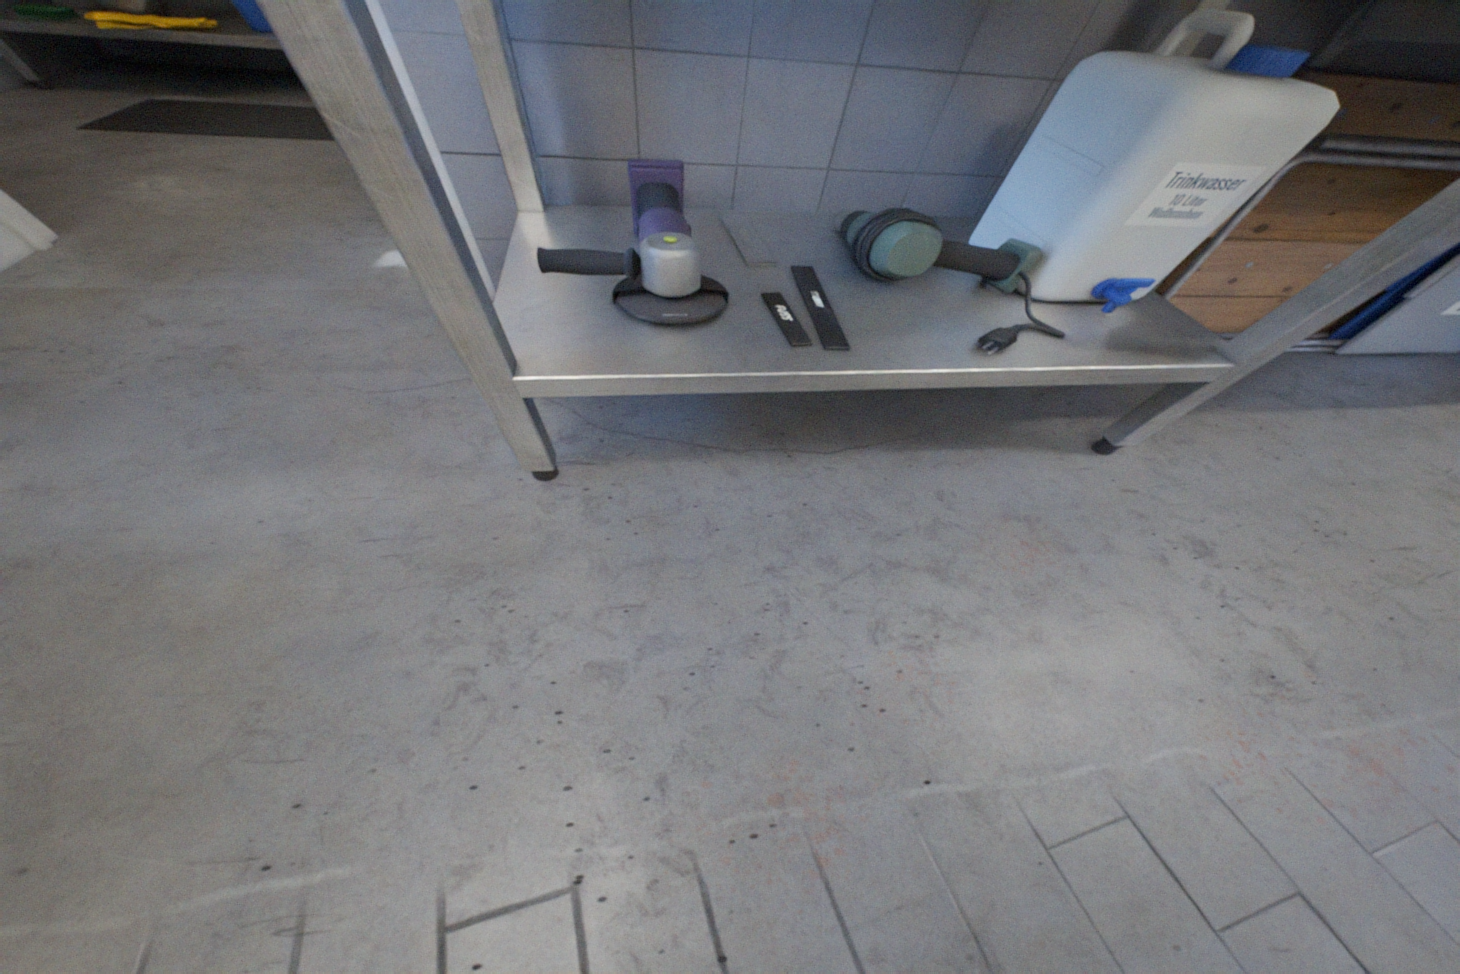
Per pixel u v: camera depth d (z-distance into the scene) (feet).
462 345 1.438
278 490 2.099
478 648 1.720
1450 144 2.494
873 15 2.087
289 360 2.667
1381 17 2.200
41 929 1.195
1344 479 2.667
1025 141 2.635
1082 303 2.246
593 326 1.824
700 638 1.804
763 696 1.685
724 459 2.418
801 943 1.280
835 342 1.848
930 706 1.704
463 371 2.715
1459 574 2.281
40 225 3.233
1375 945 1.364
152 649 1.638
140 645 1.643
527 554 1.983
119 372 2.506
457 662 1.683
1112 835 1.492
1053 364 1.887
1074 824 1.502
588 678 1.681
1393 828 1.560
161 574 1.812
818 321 1.939
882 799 1.508
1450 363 3.623
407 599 1.819
